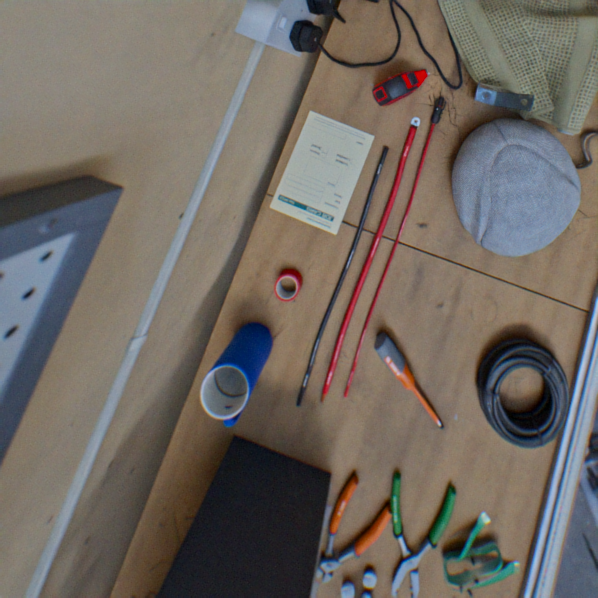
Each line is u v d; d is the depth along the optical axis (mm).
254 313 565
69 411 307
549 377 524
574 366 559
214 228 489
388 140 606
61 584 403
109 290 305
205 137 378
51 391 276
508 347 539
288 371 553
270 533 442
